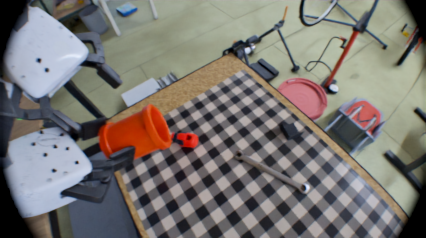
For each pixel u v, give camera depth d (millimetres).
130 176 403
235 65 563
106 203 937
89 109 1000
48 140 218
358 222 320
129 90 1570
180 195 376
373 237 300
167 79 1725
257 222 340
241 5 2341
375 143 1253
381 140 1260
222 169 399
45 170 184
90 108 999
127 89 1700
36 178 173
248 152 414
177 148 432
